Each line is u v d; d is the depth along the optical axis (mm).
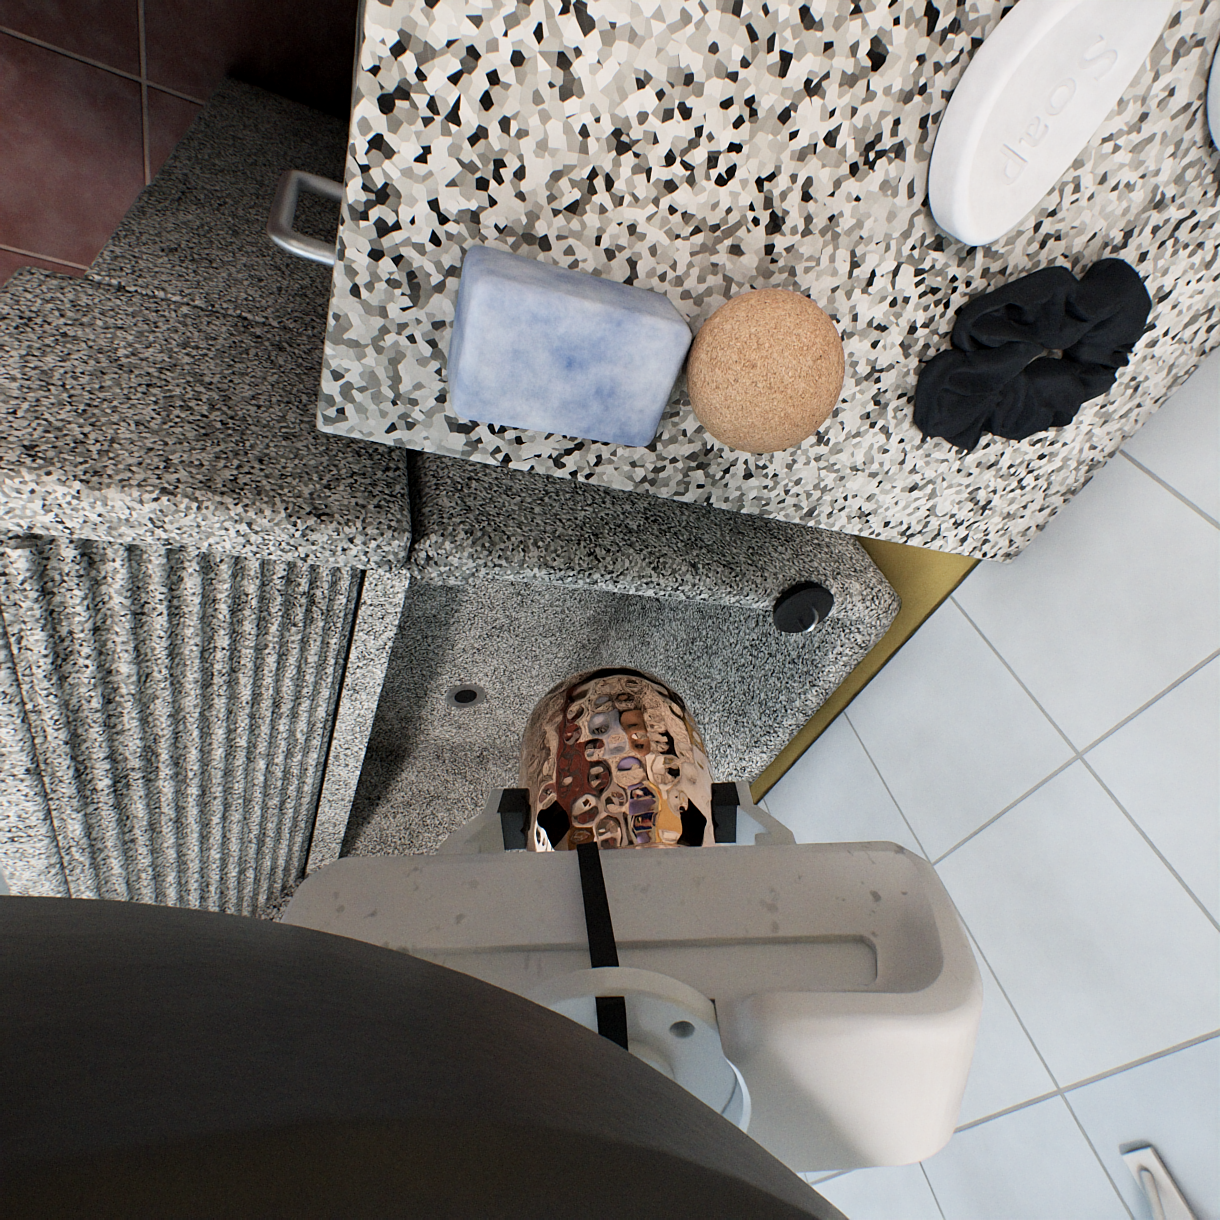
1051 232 314
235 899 779
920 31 243
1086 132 259
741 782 270
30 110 829
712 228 272
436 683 1014
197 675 489
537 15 212
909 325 329
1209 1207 363
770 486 379
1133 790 414
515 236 254
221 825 649
